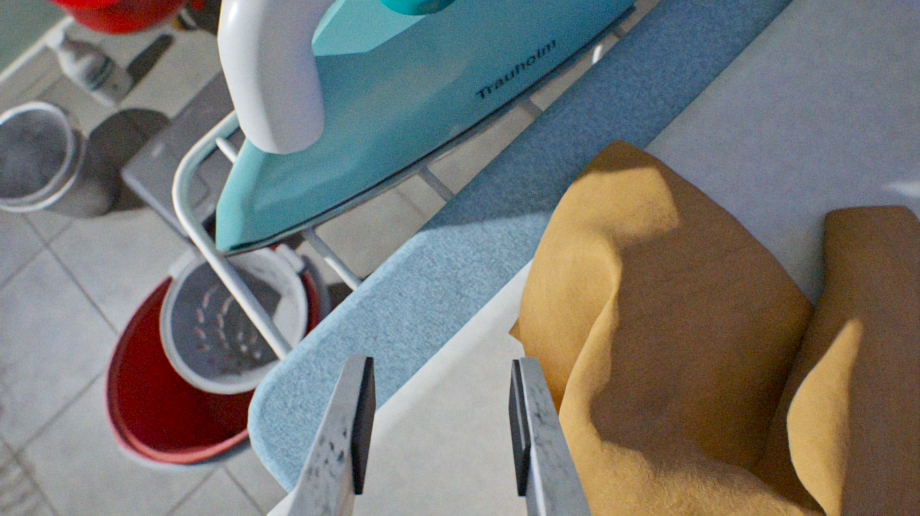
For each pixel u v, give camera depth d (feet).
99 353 3.983
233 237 1.005
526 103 1.095
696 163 0.976
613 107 1.014
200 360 3.083
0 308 4.103
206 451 2.969
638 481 0.682
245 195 0.929
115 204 4.209
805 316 0.847
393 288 0.973
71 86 4.444
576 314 0.871
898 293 0.816
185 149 3.606
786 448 0.733
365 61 0.862
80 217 4.098
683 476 0.678
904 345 0.775
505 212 0.988
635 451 0.696
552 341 0.900
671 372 0.766
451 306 0.961
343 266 1.055
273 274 3.242
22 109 3.728
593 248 0.803
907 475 0.751
